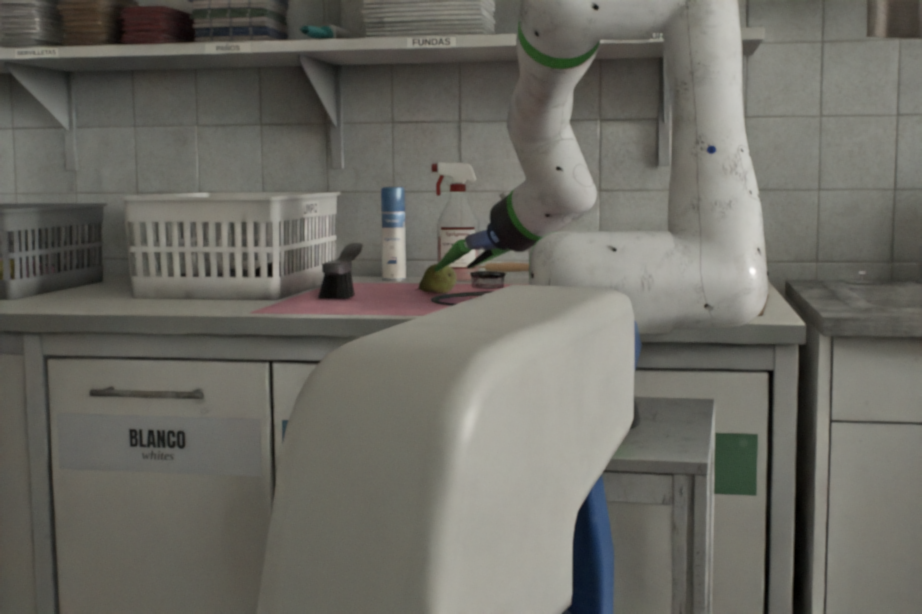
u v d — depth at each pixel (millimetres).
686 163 1566
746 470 1878
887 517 1939
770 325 1817
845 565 1960
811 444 2013
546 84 1791
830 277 2511
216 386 2017
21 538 2122
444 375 142
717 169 1544
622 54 2442
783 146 2497
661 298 1503
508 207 2057
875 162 2468
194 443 2036
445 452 136
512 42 2253
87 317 2011
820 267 2512
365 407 142
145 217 2208
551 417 162
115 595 2096
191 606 2073
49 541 2105
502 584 149
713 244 1520
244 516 2036
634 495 1387
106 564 2092
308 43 2321
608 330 184
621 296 194
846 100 2464
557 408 164
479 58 2505
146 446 2051
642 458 1379
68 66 2615
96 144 2762
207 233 2604
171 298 2226
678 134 1594
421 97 2617
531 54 1722
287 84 2667
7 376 2090
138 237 2216
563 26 1617
